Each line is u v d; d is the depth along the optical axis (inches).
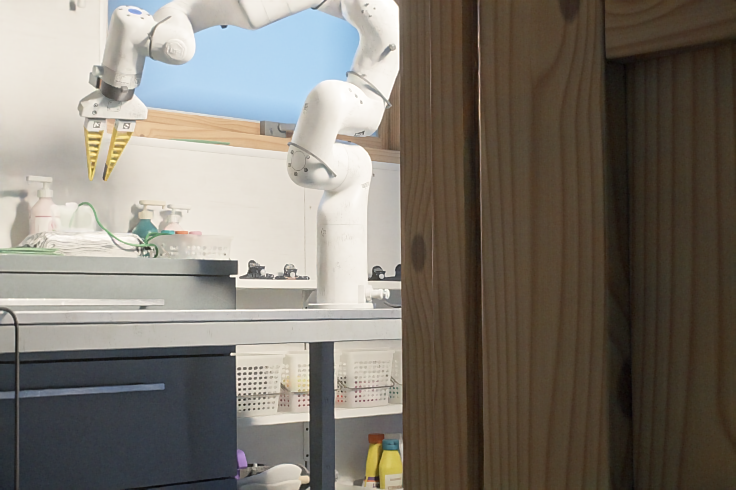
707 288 30.16
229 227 119.31
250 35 129.15
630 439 31.73
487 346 34.32
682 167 30.78
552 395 32.57
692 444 30.36
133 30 86.84
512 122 33.85
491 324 34.23
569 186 32.33
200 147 117.29
